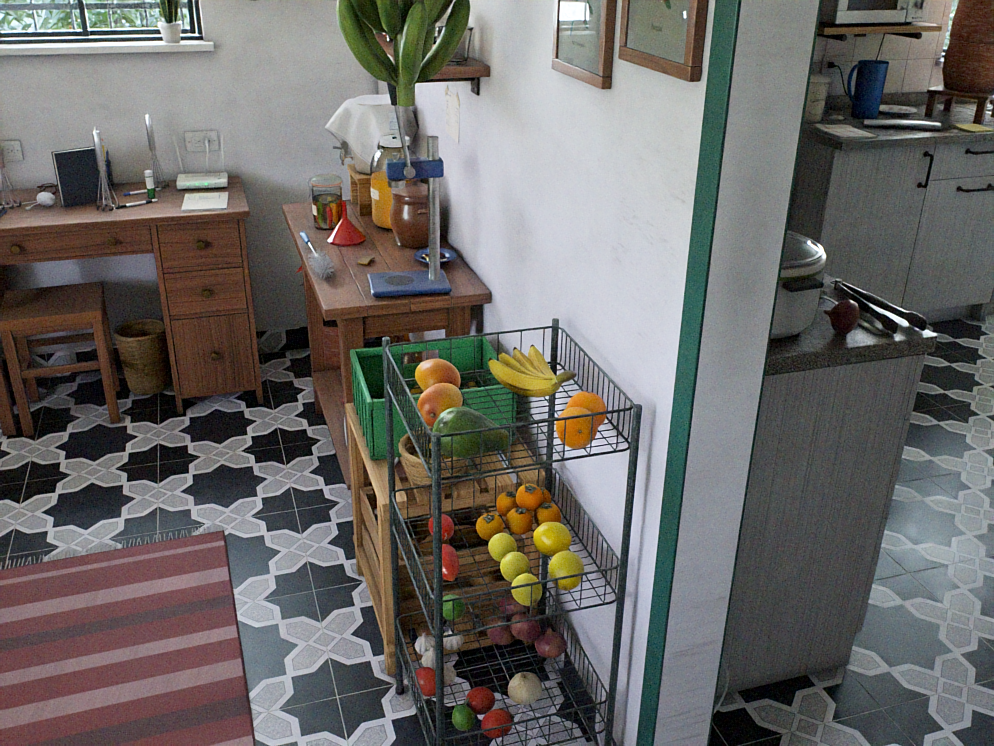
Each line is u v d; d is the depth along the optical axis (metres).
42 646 2.393
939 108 4.414
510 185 2.276
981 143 3.982
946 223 4.104
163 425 3.434
